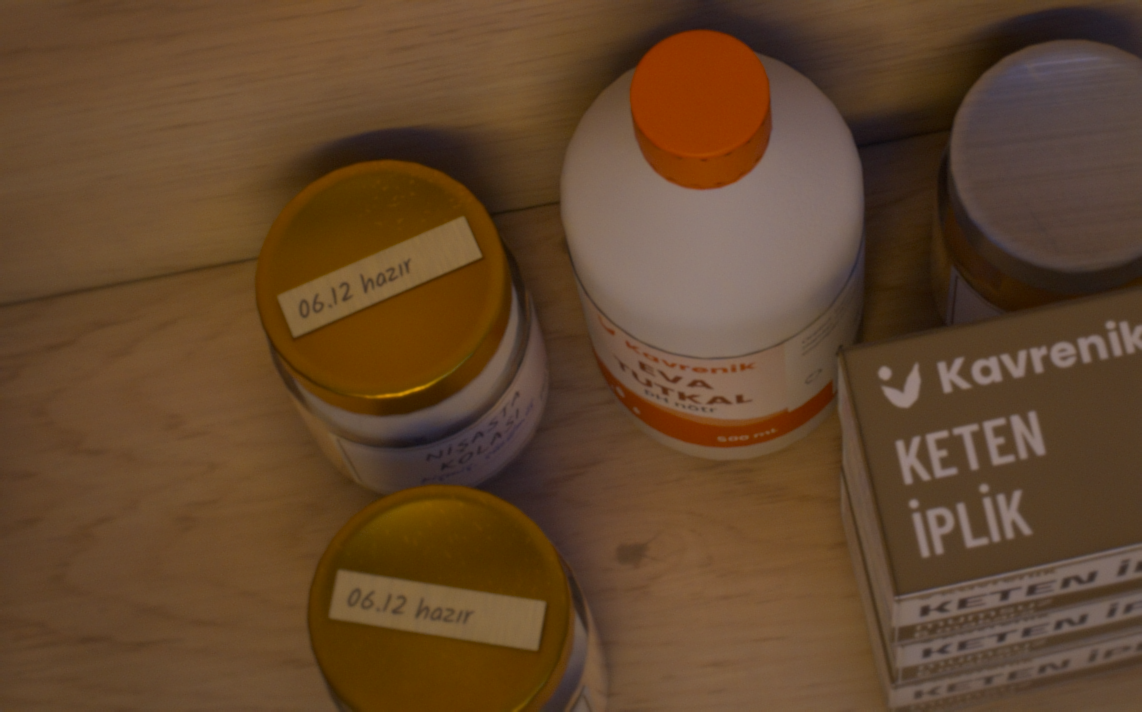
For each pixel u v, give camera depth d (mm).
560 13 740
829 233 710
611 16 747
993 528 661
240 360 837
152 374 836
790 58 792
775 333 724
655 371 750
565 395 829
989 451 668
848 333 775
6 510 820
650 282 705
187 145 770
